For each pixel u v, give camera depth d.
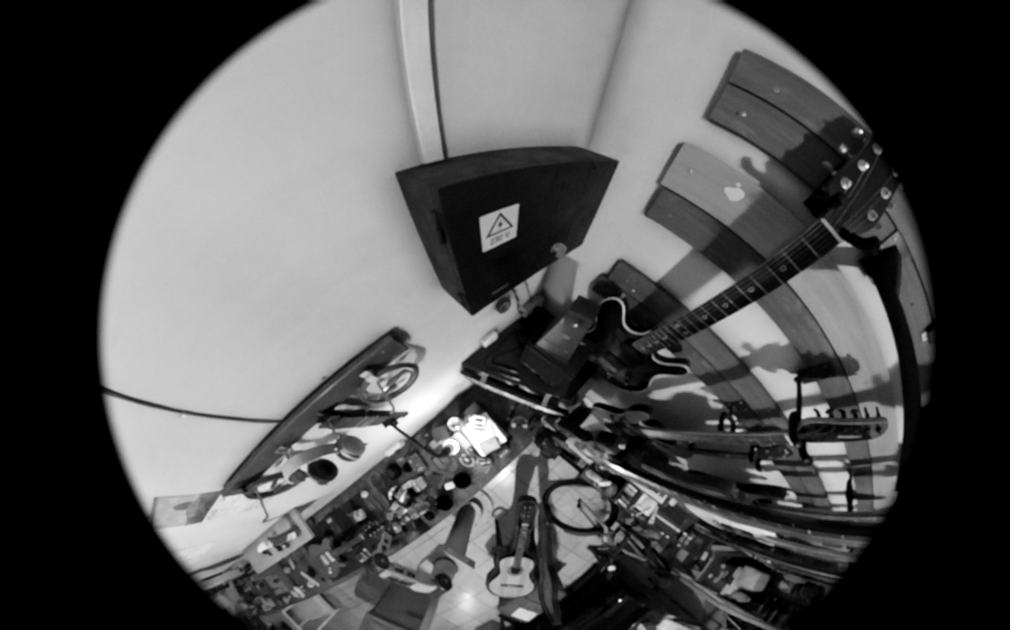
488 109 0.137
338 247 0.158
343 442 0.321
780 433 0.172
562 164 0.179
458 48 0.057
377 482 0.896
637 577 0.988
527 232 0.250
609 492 0.877
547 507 1.004
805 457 0.109
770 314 0.219
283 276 0.126
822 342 0.138
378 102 0.074
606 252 0.464
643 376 0.540
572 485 1.598
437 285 0.334
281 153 0.055
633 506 0.817
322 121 0.059
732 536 0.321
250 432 0.157
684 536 0.731
